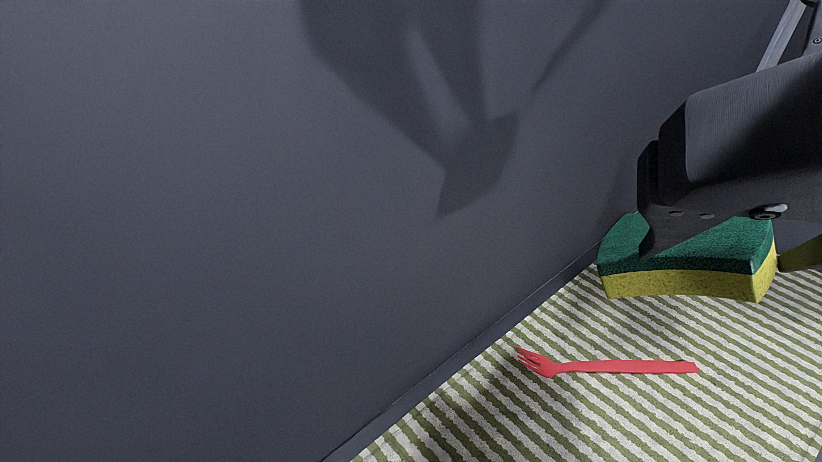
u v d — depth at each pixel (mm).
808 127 127
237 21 203
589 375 508
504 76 346
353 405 434
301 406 378
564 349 534
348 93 260
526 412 475
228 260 260
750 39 696
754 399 485
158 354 260
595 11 385
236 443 345
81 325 222
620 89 487
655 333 551
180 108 204
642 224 313
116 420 263
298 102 242
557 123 433
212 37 199
